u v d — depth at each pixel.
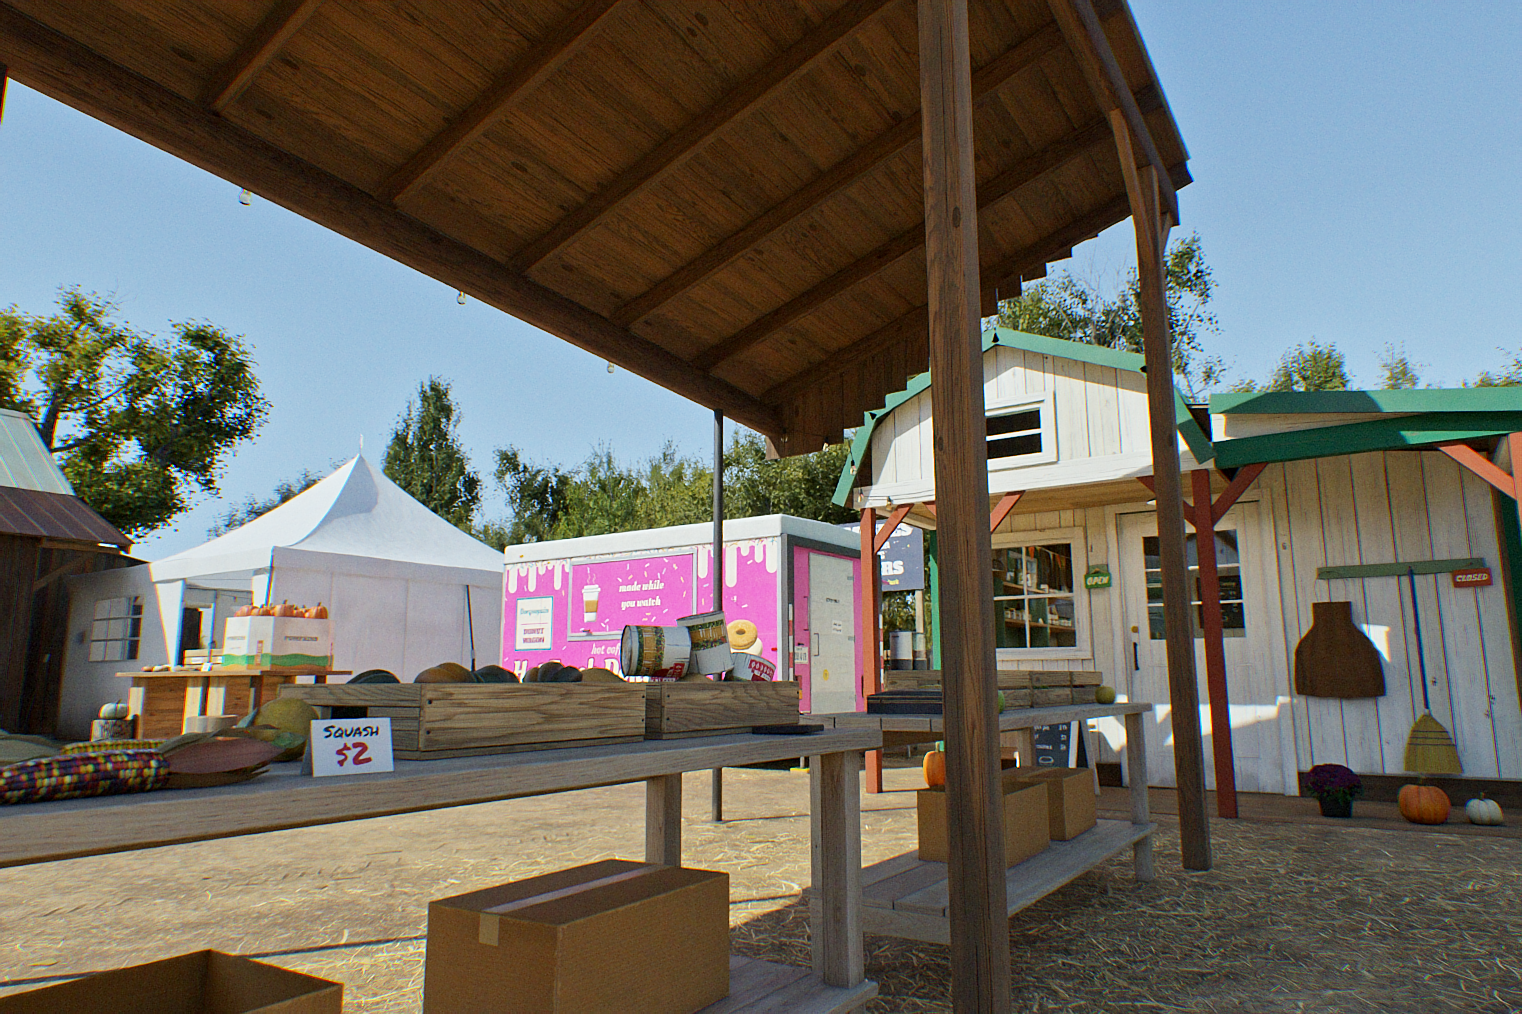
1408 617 6.222
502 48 3.577
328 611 11.879
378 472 15.579
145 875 4.030
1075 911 3.326
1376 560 6.364
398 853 4.515
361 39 3.420
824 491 23.111
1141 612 7.191
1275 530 6.724
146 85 3.225
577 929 1.467
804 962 2.743
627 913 1.566
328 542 12.925
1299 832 4.990
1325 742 6.383
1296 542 6.641
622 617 9.475
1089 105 4.538
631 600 9.439
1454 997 2.416
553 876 1.791
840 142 4.410
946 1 2.427
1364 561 6.401
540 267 4.582
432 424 37.220
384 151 3.898
